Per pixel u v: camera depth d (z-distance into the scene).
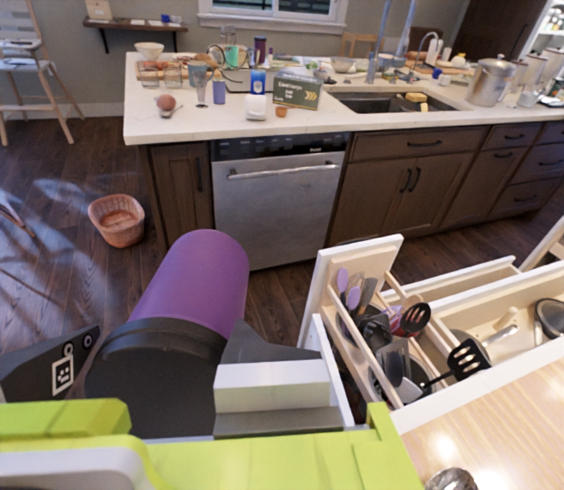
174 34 3.088
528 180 2.122
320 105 1.405
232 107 1.274
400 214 1.835
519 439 0.412
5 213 1.803
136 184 2.397
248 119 1.179
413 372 0.800
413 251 2.116
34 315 1.471
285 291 1.745
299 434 0.093
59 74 2.963
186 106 1.234
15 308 1.489
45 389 0.124
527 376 0.484
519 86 2.196
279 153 1.273
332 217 1.667
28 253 1.760
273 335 1.527
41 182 2.294
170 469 0.082
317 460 0.084
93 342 0.159
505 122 1.604
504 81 1.571
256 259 1.633
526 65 2.069
